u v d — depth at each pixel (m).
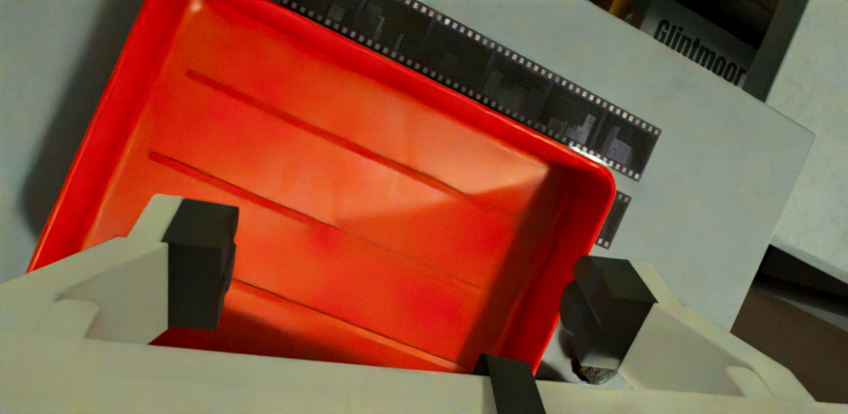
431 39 0.310
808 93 0.477
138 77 0.263
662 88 0.340
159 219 0.094
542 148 0.296
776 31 0.491
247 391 0.057
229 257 0.107
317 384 0.060
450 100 0.278
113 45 0.280
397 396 0.061
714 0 1.287
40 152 0.278
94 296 0.079
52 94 0.277
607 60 0.331
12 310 0.069
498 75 0.319
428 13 0.308
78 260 0.080
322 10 0.298
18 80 0.273
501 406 0.060
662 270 0.352
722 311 0.363
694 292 0.358
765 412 0.073
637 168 0.342
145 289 0.088
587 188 0.312
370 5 0.302
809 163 0.483
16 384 0.051
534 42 0.322
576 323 0.120
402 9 0.306
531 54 0.322
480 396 0.064
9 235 0.279
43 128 0.277
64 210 0.244
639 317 0.108
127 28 0.280
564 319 0.123
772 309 1.444
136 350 0.059
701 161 0.350
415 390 0.063
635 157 0.341
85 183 0.255
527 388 0.065
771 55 0.485
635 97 0.337
